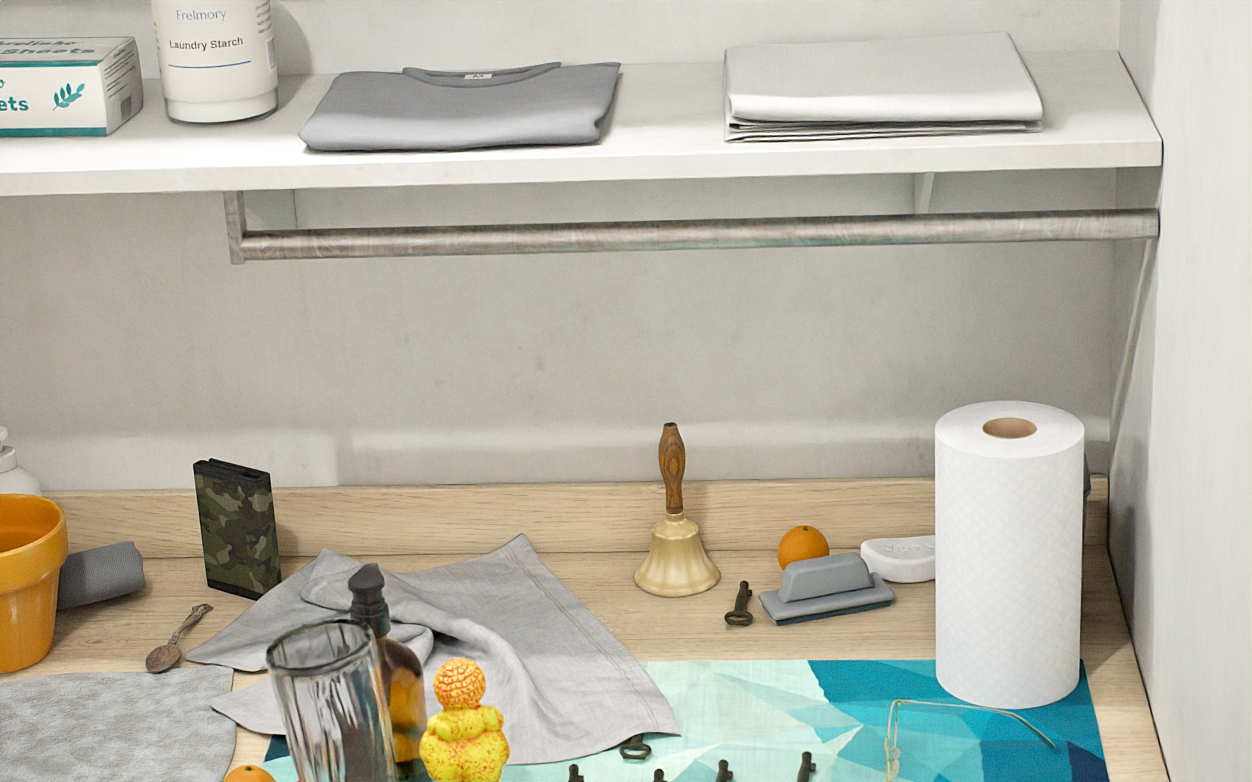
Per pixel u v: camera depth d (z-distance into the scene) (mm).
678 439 2225
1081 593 2212
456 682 1814
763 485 2306
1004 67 2013
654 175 1909
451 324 2289
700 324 2271
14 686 2133
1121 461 2192
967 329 2254
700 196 2226
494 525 2341
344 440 2340
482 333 2290
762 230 1928
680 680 2088
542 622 2205
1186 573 1802
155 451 2359
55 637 2230
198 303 2300
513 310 2279
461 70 2190
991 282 2236
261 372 2321
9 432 2363
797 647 2141
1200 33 1683
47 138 2036
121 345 2321
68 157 1976
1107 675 2065
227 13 2006
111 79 2035
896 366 2272
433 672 2122
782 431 2304
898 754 1955
